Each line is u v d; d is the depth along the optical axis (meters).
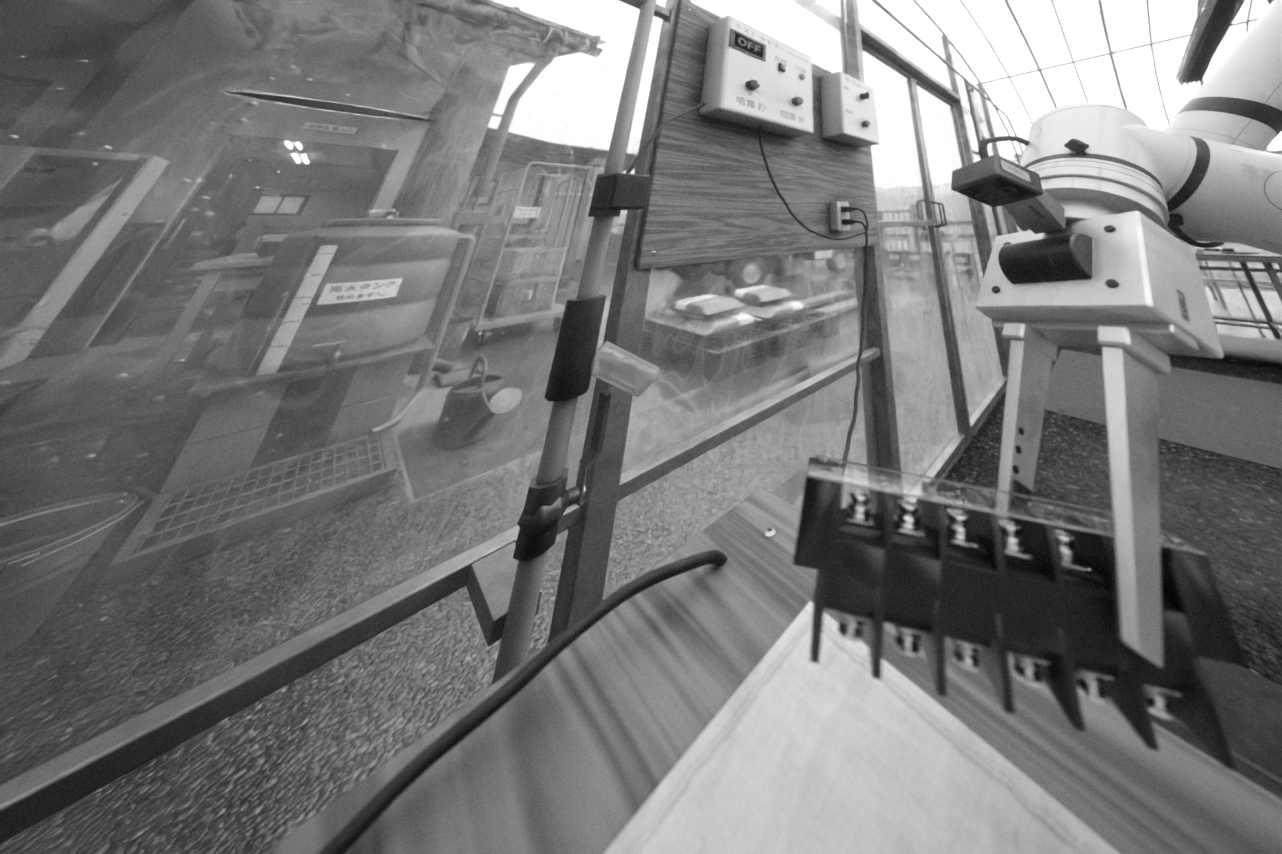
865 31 1.511
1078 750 0.138
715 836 0.119
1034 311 0.214
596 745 0.141
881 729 0.143
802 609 0.190
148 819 0.498
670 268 4.816
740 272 4.480
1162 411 1.508
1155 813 0.123
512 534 0.409
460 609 0.767
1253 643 0.683
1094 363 2.025
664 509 1.030
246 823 0.493
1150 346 0.174
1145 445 0.146
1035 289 0.222
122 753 0.245
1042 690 0.155
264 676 0.285
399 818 0.124
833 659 0.167
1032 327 0.218
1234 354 2.012
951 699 0.153
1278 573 0.816
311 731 0.583
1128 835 0.118
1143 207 0.241
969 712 0.149
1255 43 0.437
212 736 0.579
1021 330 0.215
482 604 0.335
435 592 0.355
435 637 0.715
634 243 0.579
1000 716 0.147
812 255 6.034
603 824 0.122
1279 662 0.653
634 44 0.563
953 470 1.172
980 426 1.422
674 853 0.116
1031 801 0.125
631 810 0.125
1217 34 1.779
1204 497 1.042
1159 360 0.171
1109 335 0.177
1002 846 0.116
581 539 0.438
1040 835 0.118
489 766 0.136
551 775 0.134
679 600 0.195
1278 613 0.733
